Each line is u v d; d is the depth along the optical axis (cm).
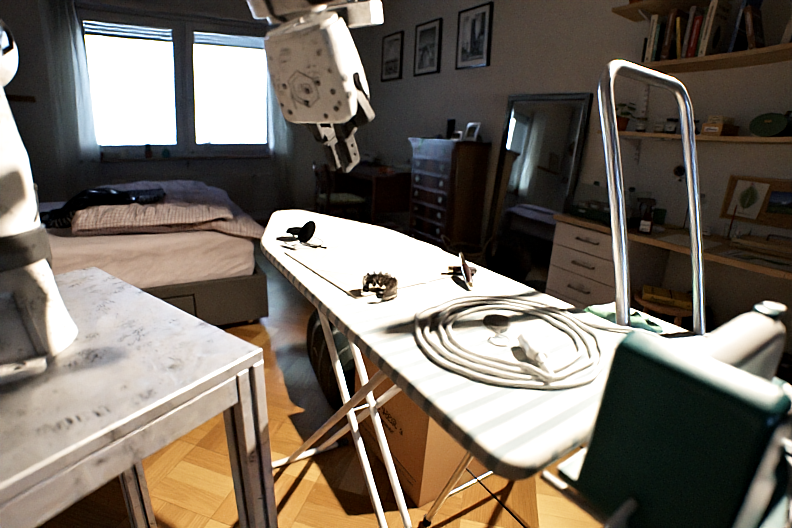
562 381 42.4
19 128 348.9
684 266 217.0
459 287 69.1
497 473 31.8
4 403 33.9
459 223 343.8
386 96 480.8
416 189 372.8
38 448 29.3
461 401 38.9
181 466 135.1
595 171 261.3
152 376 39.7
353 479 136.0
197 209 216.6
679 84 74.6
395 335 51.7
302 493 128.7
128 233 210.4
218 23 412.4
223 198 297.1
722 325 202.2
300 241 87.5
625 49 231.1
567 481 28.9
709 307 197.5
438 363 45.3
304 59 39.3
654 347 23.7
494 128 337.6
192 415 39.8
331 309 58.8
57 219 215.7
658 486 22.8
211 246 220.5
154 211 206.5
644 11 202.4
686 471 21.4
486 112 343.2
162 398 36.5
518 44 302.6
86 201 216.8
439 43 380.7
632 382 24.0
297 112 44.7
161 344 46.0
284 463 139.3
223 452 143.7
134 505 81.1
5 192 36.7
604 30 240.7
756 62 173.0
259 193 485.9
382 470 140.8
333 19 38.4
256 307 238.4
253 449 48.3
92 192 222.9
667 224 219.2
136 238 203.7
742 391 19.4
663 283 228.7
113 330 48.2
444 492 110.0
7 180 36.8
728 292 198.4
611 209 63.2
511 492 131.7
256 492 50.1
